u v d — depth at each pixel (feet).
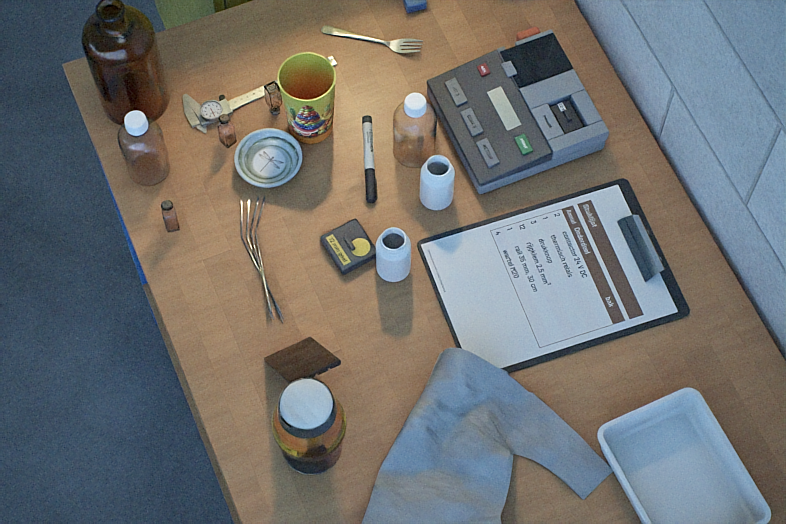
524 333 6.610
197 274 6.758
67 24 10.875
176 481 9.330
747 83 6.028
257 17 7.390
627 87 7.267
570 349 6.580
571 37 7.336
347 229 6.801
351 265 6.720
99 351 9.724
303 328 6.638
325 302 6.695
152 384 9.620
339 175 6.988
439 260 6.772
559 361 6.566
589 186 6.961
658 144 7.151
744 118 6.167
